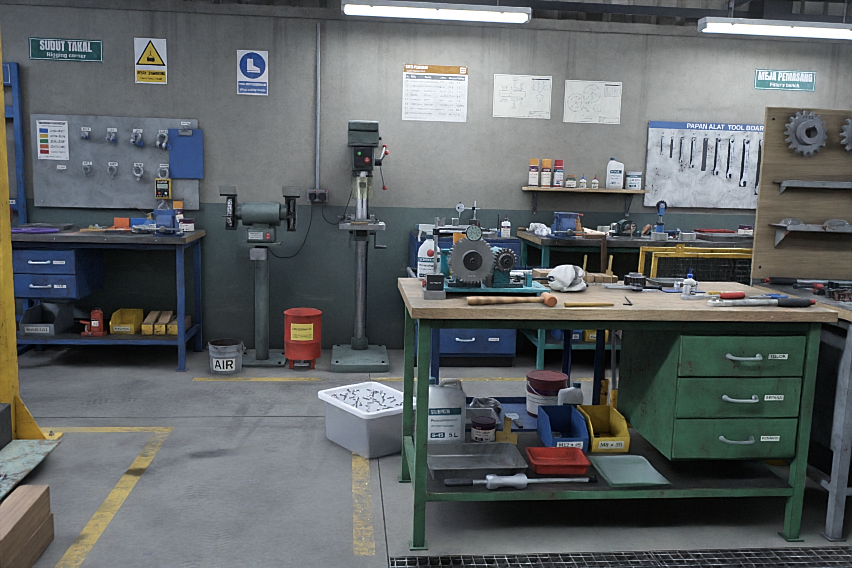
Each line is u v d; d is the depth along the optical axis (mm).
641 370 2961
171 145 5175
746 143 5597
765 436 2691
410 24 5256
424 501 2596
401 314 5549
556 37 5367
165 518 2794
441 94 5343
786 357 2655
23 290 4664
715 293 2878
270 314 5455
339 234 5420
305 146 5307
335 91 5272
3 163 3290
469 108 5380
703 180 5607
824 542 2749
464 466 2833
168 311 5108
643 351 2943
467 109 5379
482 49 5328
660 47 5449
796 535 2757
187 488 3061
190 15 5106
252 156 5281
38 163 5121
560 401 3392
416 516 2602
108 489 3030
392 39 5258
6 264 3331
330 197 5375
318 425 3863
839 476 2732
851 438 2714
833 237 3283
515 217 5527
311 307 5477
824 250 3287
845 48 5584
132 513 2827
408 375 3124
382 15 5224
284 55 5204
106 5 5041
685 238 4971
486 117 5401
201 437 3645
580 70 5417
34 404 4074
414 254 4999
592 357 5500
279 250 5395
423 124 5364
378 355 5152
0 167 3262
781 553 2673
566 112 5448
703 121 5560
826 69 5594
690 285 2851
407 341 3103
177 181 5227
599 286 3043
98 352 5245
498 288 2709
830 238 3282
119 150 5160
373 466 3344
